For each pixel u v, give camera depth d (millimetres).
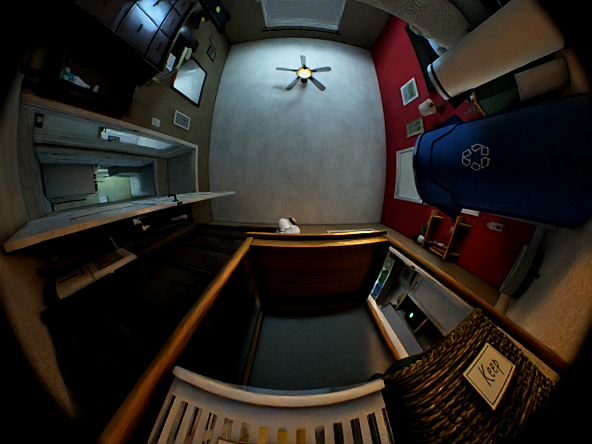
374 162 2101
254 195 2183
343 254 557
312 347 356
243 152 1993
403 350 226
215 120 1786
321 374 220
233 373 185
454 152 300
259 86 1667
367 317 491
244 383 145
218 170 2040
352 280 607
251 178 2111
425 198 617
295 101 1796
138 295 149
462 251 596
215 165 2013
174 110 883
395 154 1795
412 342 441
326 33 1131
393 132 1718
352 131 1958
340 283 607
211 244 619
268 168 2084
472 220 527
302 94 1759
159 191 1743
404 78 987
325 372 227
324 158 2075
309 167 2105
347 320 500
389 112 1663
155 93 511
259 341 370
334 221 2345
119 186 1459
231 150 1968
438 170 423
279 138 1967
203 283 319
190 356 97
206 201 2043
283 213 2276
